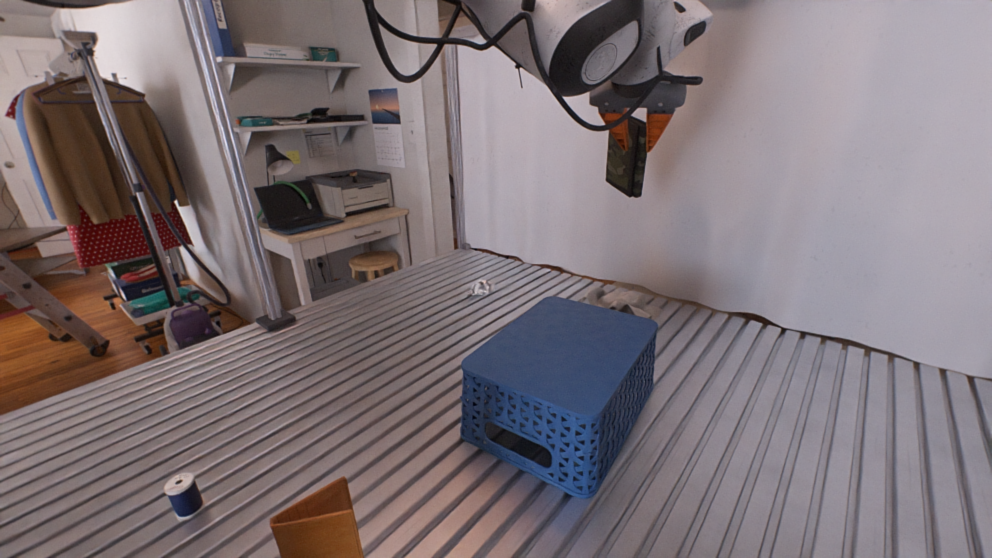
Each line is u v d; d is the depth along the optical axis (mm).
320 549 363
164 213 2355
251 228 827
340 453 567
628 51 433
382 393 682
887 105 657
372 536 457
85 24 3271
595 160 997
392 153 2556
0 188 4468
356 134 2747
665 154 897
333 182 2386
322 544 361
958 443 561
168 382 727
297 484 522
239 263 2651
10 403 2173
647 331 613
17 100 2253
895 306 728
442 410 642
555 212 1133
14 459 575
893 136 665
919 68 627
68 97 2223
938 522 455
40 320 2618
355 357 782
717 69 784
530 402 493
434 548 442
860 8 642
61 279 3782
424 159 2368
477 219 1312
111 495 516
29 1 219
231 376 738
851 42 659
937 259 675
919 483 500
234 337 864
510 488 508
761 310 884
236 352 810
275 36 2333
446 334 851
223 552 445
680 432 602
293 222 2343
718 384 680
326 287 2489
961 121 617
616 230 1029
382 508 499
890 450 562
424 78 2204
